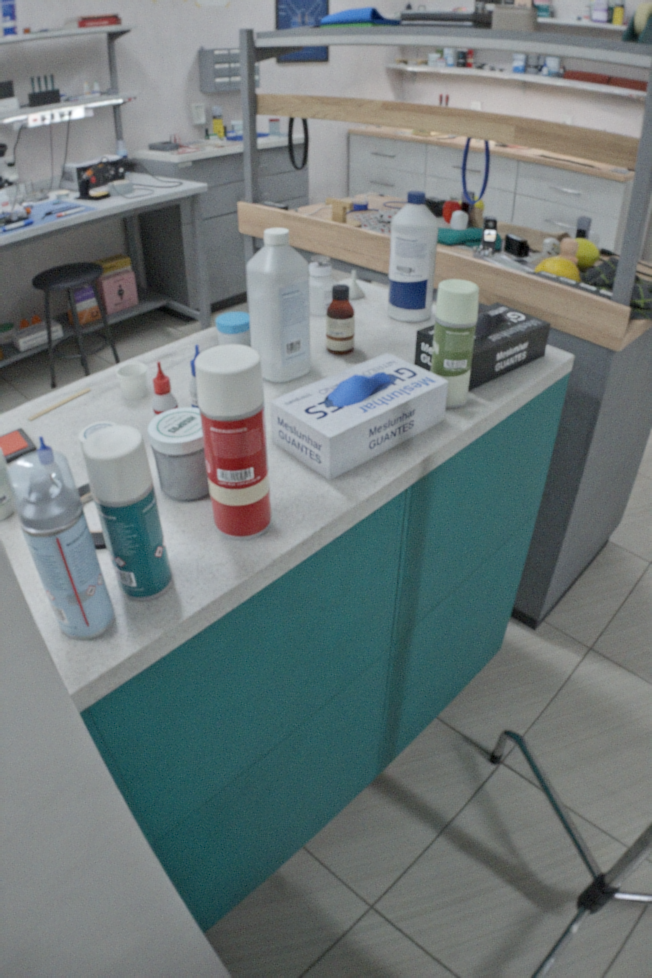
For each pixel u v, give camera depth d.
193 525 0.719
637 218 1.043
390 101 1.315
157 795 0.707
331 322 1.032
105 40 2.666
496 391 0.972
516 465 1.092
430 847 1.235
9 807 0.345
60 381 2.880
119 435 0.551
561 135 1.093
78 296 2.940
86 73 2.689
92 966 0.505
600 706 1.507
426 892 1.155
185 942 0.636
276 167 3.294
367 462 0.818
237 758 0.809
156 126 3.111
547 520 1.489
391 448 0.844
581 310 1.193
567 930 0.977
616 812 1.272
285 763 0.925
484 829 1.263
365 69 3.945
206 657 0.664
